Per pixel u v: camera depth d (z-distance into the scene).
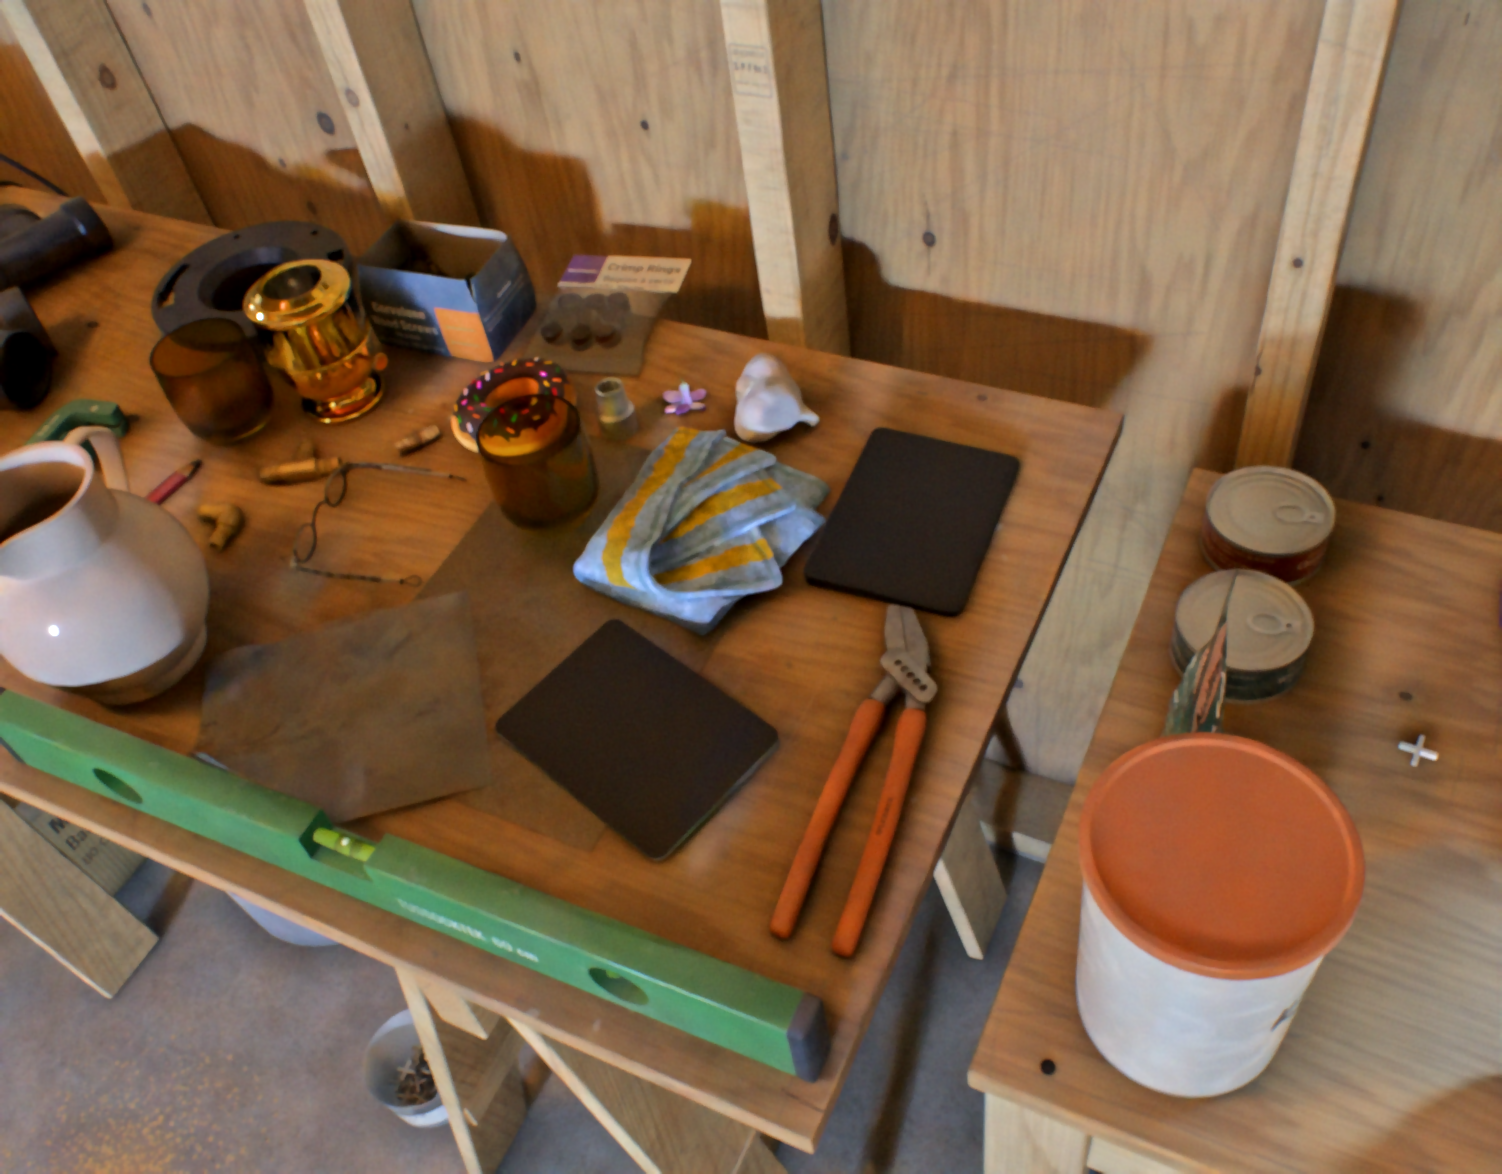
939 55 1.010
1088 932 0.674
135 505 0.901
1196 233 1.024
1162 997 0.636
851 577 0.928
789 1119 0.698
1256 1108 0.711
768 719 0.868
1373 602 0.921
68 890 1.581
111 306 1.283
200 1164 1.498
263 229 1.237
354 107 1.199
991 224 1.099
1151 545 1.284
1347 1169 0.686
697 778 0.835
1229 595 0.746
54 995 1.661
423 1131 1.492
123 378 1.203
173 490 1.086
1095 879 0.624
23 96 1.556
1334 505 0.933
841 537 0.953
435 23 1.204
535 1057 1.533
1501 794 0.814
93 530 0.856
